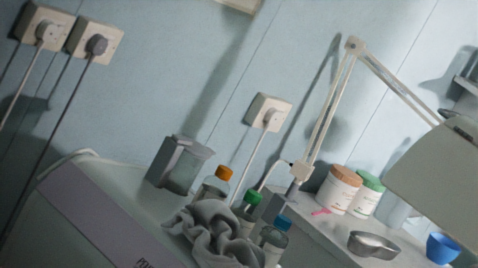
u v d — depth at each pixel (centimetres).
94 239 269.7
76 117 323.5
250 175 379.7
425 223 456.6
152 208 277.2
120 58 323.0
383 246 381.1
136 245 266.6
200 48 339.5
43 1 298.5
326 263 369.8
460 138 227.9
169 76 337.3
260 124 364.8
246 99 361.5
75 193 277.5
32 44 297.8
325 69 377.3
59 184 279.8
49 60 308.6
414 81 409.0
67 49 308.7
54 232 275.8
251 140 371.9
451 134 228.6
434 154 226.1
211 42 341.0
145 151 345.8
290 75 368.5
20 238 281.3
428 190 222.9
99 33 309.3
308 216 376.3
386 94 402.9
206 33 338.1
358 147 407.5
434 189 222.7
